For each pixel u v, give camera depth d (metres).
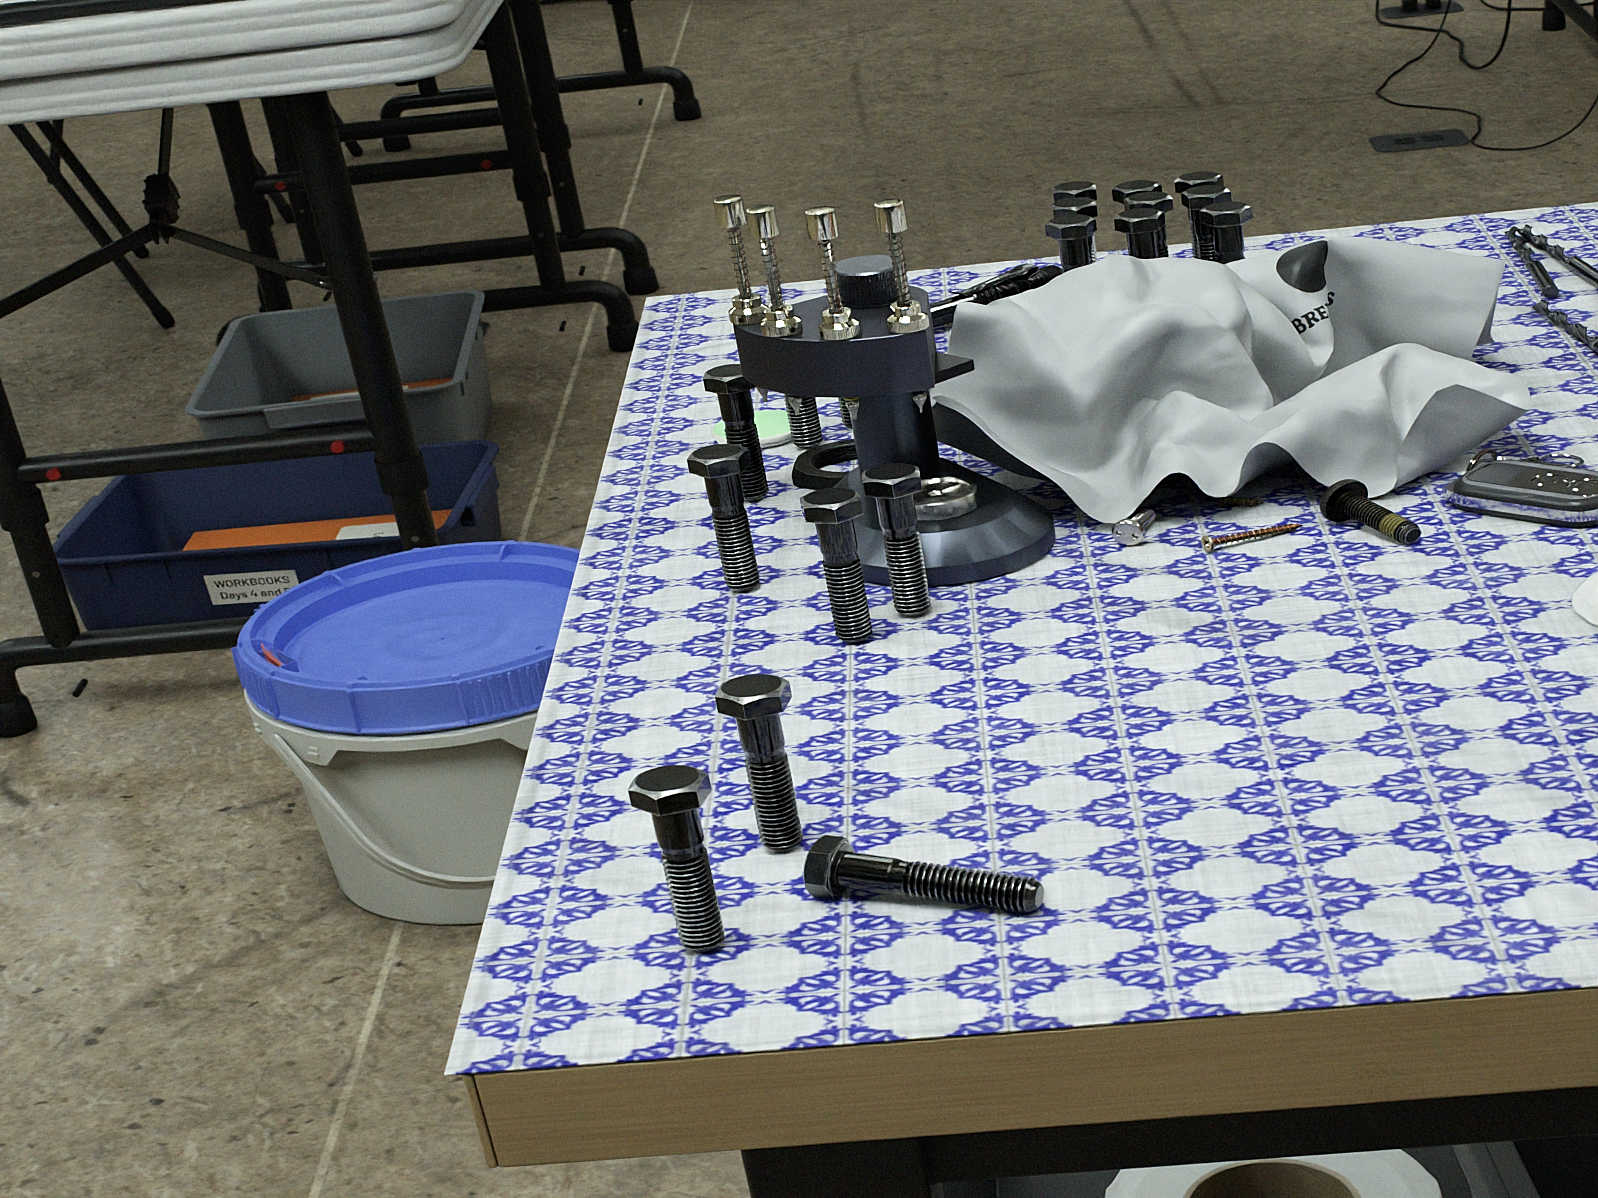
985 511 1.064
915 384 1.044
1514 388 1.097
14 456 2.597
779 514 1.140
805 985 0.790
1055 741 0.916
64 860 2.469
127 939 2.317
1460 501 1.055
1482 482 1.053
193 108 5.546
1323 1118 0.828
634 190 4.501
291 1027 2.152
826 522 0.979
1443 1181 1.476
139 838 2.492
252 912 2.336
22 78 2.377
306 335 3.505
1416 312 1.167
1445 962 0.762
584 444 3.357
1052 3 5.525
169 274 4.346
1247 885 0.814
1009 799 0.882
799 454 1.205
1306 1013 0.750
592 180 4.597
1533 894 0.790
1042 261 1.436
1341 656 0.951
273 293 3.668
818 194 4.340
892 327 1.035
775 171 4.510
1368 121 4.365
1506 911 0.783
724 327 1.393
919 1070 0.763
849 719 0.950
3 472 2.599
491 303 3.665
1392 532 1.033
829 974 0.794
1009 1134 0.834
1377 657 0.947
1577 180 3.920
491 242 3.913
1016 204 4.149
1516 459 1.102
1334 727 0.902
